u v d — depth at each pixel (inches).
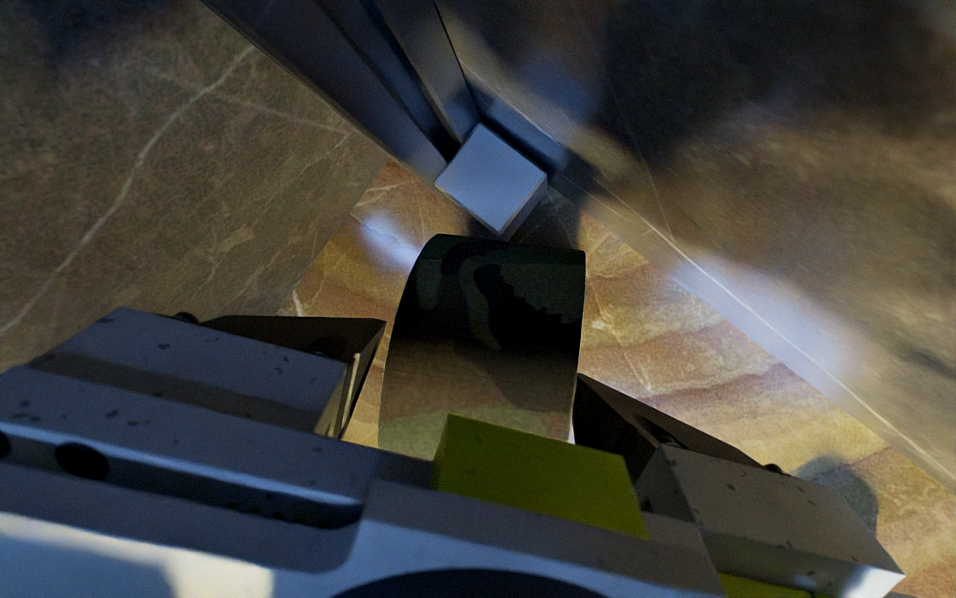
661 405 9.35
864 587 3.39
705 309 9.19
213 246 7.13
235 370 3.13
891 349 4.69
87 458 2.39
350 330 4.95
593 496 2.48
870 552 3.43
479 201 8.31
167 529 2.12
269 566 2.11
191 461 2.40
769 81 2.57
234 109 5.74
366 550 2.05
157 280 6.61
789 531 3.37
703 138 3.60
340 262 10.19
